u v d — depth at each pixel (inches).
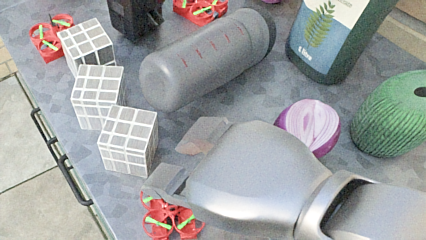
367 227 7.33
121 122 15.81
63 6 22.84
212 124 11.65
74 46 18.02
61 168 22.43
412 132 14.63
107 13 22.26
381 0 14.63
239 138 10.05
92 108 16.97
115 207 16.55
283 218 8.60
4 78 69.03
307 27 17.32
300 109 15.63
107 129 15.70
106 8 22.46
